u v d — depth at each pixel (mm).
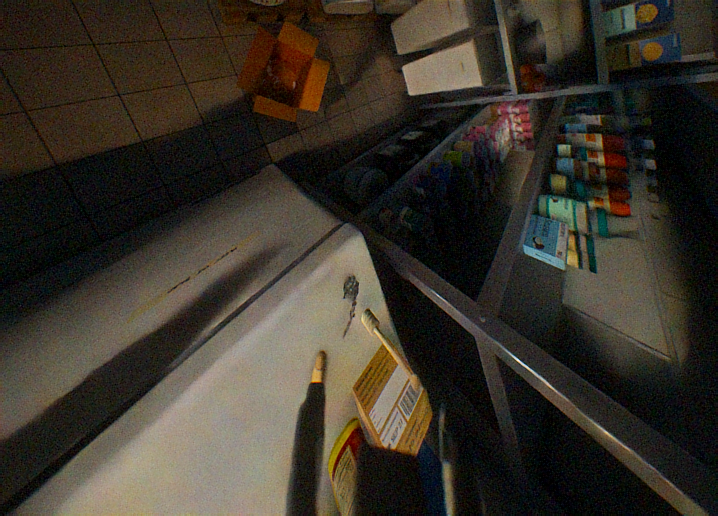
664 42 797
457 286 745
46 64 614
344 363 283
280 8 954
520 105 1303
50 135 609
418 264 422
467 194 893
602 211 436
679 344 480
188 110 817
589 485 364
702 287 557
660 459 177
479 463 414
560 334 552
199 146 831
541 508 337
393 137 1375
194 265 374
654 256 654
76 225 626
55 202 606
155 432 169
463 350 579
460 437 137
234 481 197
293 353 241
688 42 994
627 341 506
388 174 1172
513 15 1183
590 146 713
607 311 568
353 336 295
